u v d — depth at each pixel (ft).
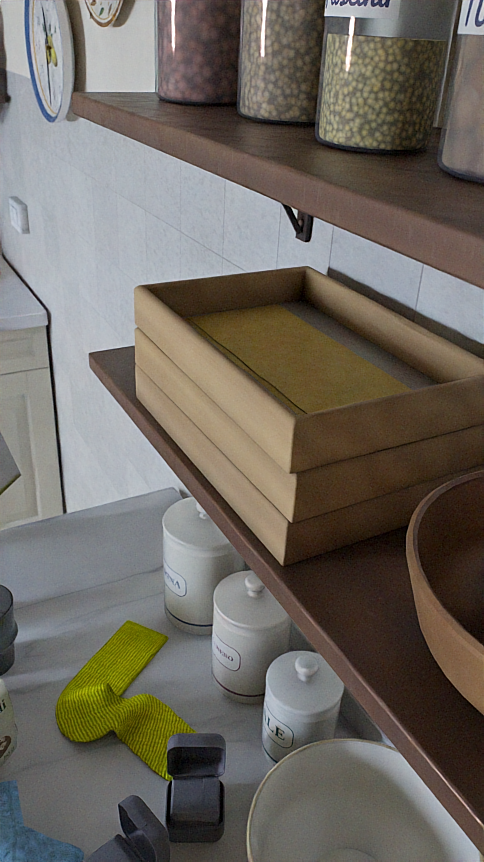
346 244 2.572
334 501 1.783
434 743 1.388
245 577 3.131
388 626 1.652
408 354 2.212
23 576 3.785
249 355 2.210
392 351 2.278
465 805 1.286
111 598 3.676
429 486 1.955
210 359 1.941
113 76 4.195
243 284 2.532
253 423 1.787
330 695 2.713
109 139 4.462
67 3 4.635
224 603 2.994
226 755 2.928
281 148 1.572
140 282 4.490
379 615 1.682
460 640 1.212
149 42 3.673
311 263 2.790
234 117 2.015
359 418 1.704
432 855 2.483
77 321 5.986
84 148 4.922
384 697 1.477
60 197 5.685
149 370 2.387
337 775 2.650
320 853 2.572
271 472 1.778
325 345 2.309
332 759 2.631
